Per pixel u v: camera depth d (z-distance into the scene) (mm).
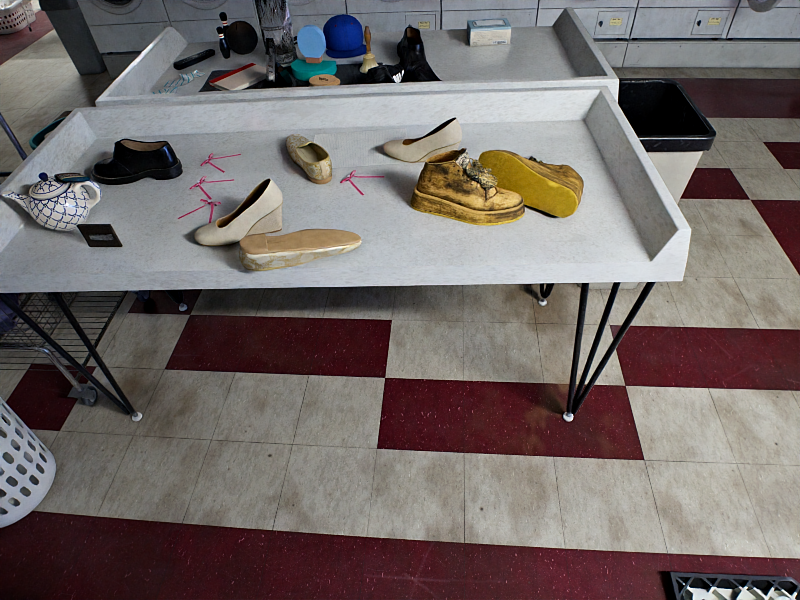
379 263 1221
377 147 1589
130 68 1950
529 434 1819
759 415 1817
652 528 1574
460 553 1557
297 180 1486
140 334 2245
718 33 3626
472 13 3680
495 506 1650
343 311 2276
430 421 1877
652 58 3803
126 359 2152
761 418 1808
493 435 1824
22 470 1815
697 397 1883
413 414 1901
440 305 2270
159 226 1370
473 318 2208
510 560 1536
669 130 2017
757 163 2907
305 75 1939
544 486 1687
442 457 1777
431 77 1901
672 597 1440
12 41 5138
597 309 2206
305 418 1913
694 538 1546
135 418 1936
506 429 1838
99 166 1510
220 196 1452
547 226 1284
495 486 1696
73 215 1340
